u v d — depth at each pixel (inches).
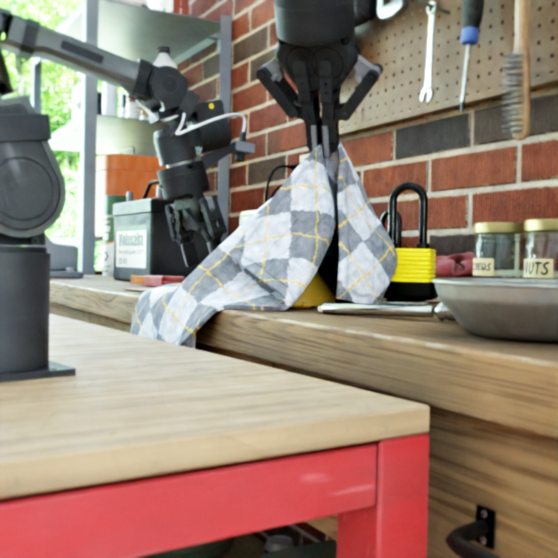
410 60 55.04
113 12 80.71
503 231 37.83
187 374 20.60
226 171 84.16
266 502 14.49
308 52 28.16
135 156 80.97
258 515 14.39
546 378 14.50
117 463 12.70
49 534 12.16
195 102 44.36
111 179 79.81
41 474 11.99
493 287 17.35
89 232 76.78
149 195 81.89
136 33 88.12
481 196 49.71
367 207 30.98
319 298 30.36
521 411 15.05
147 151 102.64
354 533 16.70
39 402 16.28
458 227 51.67
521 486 16.09
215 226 44.89
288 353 23.34
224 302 28.12
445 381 17.02
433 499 18.58
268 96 76.25
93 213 76.93
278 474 14.63
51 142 90.21
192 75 94.08
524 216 46.45
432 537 18.60
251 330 25.59
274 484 14.58
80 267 77.08
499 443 16.66
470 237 50.55
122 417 14.92
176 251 54.77
